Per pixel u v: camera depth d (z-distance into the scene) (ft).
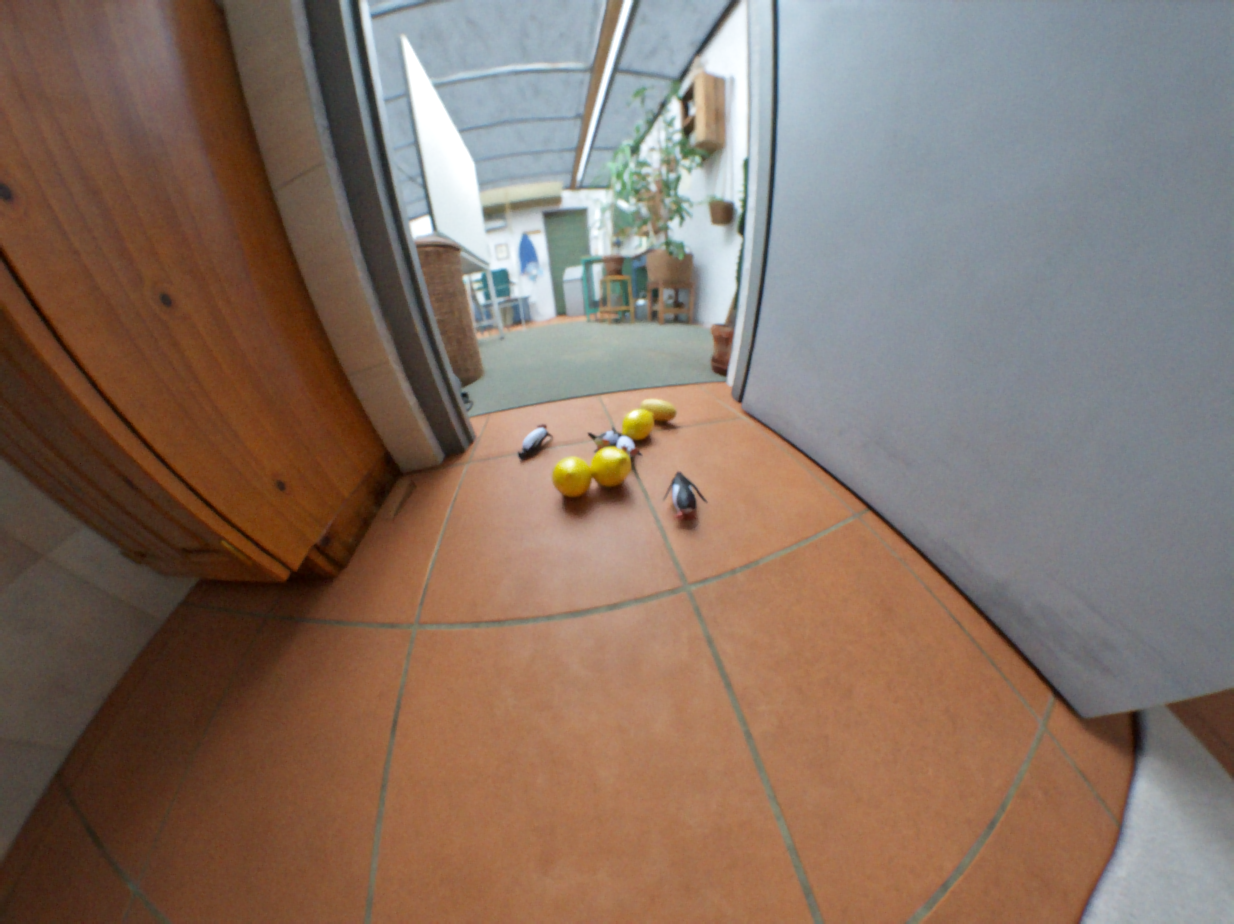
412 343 1.132
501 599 0.795
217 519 0.352
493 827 0.257
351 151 0.460
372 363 1.037
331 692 0.441
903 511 0.698
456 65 1.960
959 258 0.293
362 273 0.798
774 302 1.193
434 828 0.231
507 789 0.332
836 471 1.061
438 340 1.285
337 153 0.440
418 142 1.700
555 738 0.442
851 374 0.867
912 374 0.585
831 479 1.096
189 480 0.279
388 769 0.318
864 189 0.463
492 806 0.296
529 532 1.047
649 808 0.294
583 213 11.003
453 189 2.970
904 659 0.382
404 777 0.312
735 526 0.964
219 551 0.382
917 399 0.587
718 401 1.992
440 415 1.442
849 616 0.555
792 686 0.455
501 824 0.264
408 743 0.385
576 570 0.884
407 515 1.164
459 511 1.175
